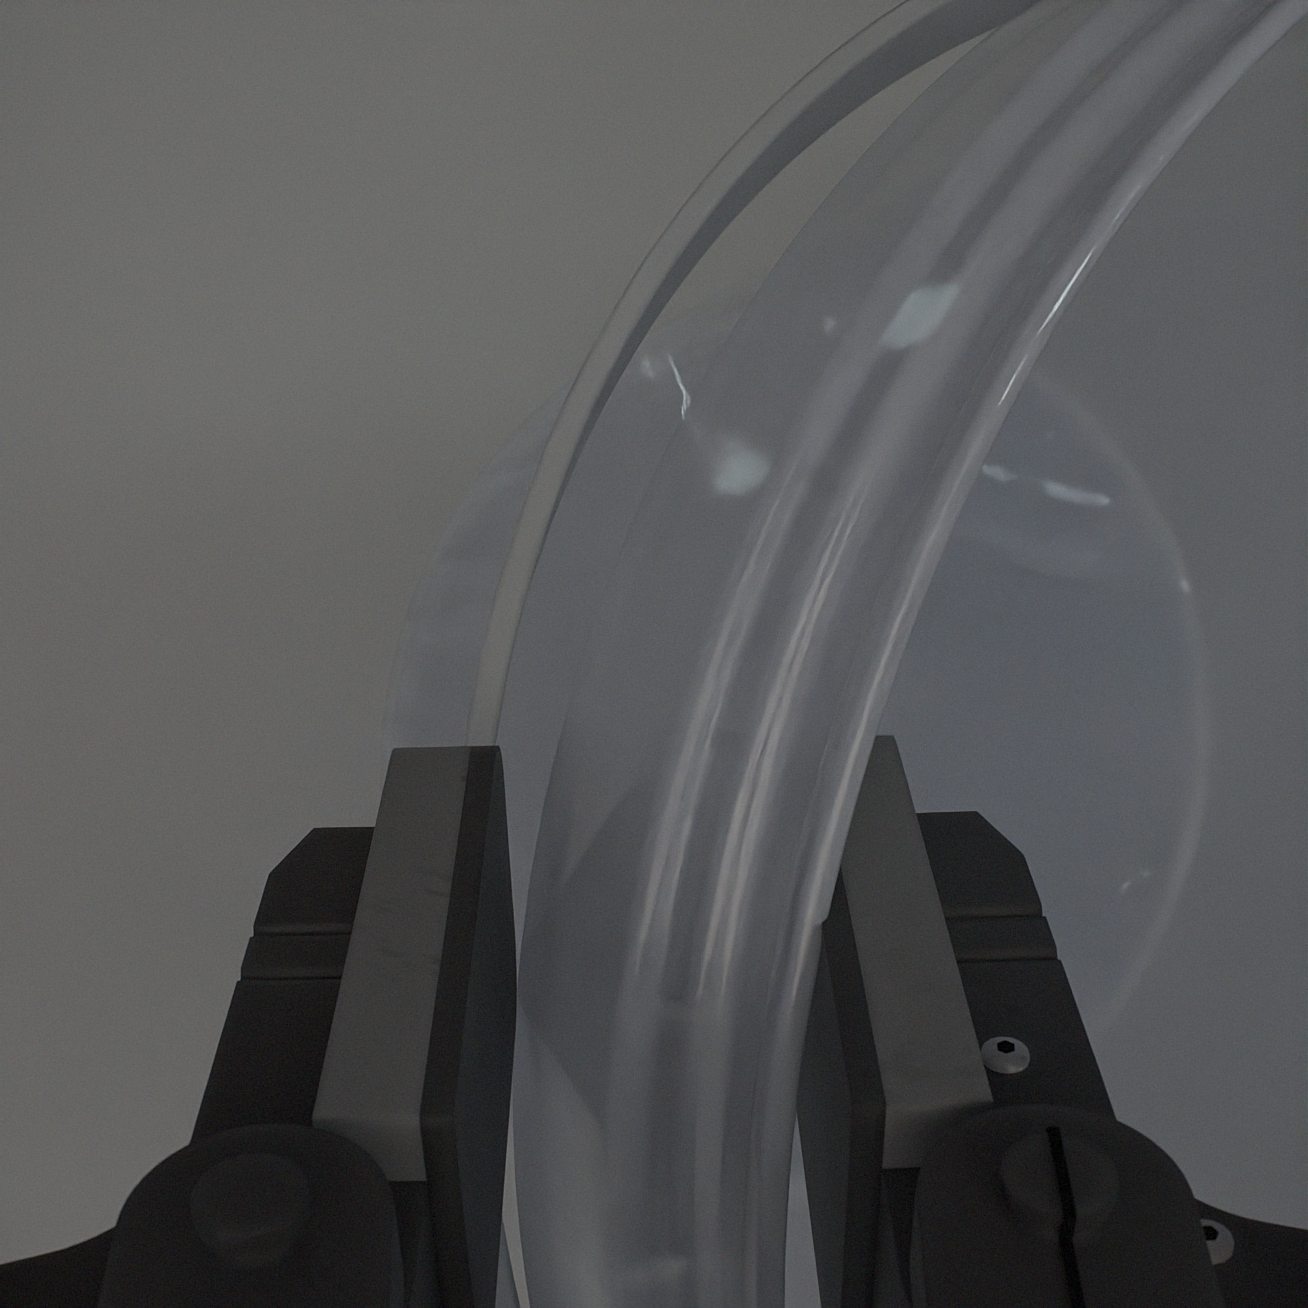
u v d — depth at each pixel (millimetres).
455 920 94
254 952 98
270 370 405
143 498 393
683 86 439
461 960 91
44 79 412
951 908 101
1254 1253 76
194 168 413
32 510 388
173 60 418
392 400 408
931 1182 74
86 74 414
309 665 391
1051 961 96
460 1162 83
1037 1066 88
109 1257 71
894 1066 83
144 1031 367
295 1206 72
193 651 387
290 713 388
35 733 377
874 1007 87
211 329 404
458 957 91
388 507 402
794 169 439
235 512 396
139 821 377
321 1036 92
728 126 439
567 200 427
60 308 399
